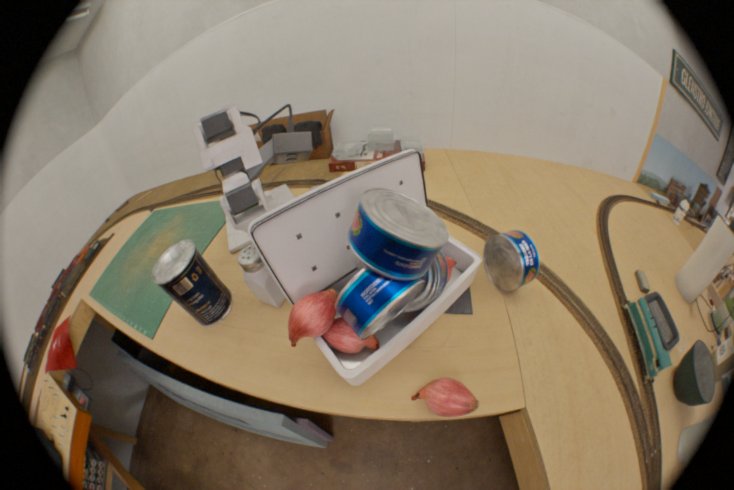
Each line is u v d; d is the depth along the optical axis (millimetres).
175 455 672
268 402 1045
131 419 688
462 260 306
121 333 764
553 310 267
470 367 235
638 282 251
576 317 247
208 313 280
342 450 860
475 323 276
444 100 589
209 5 326
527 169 594
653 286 235
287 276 224
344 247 256
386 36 461
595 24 229
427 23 416
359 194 243
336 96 612
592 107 452
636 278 260
